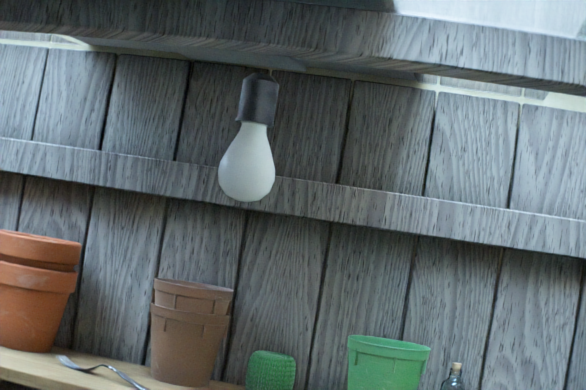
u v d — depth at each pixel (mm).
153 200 1550
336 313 1480
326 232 1492
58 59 1606
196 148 1543
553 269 1422
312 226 1497
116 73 1582
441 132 1471
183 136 1549
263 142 934
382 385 1323
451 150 1466
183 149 1547
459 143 1464
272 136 1521
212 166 1536
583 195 1422
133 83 1574
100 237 1563
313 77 1516
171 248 1538
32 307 1421
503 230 1396
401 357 1317
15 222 1597
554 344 1412
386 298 1467
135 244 1550
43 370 1301
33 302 1420
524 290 1428
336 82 1508
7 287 1416
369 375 1329
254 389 1386
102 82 1585
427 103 1479
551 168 1435
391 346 1441
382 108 1492
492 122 1457
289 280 1497
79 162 1533
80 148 1537
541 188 1435
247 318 1505
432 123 1514
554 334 1413
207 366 1409
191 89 1553
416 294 1458
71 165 1535
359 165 1492
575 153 1429
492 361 1428
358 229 1484
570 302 1412
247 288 1509
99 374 1361
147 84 1569
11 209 1601
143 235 1549
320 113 1509
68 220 1577
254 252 1511
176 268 1533
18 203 1599
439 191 1464
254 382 1389
